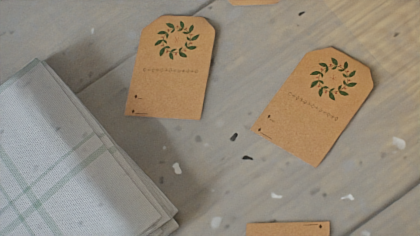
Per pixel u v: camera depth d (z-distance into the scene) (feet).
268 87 2.427
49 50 2.565
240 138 2.386
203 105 2.435
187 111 2.431
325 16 2.479
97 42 2.552
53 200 2.352
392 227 2.242
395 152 2.311
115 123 2.453
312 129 2.361
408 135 2.322
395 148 2.315
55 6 2.615
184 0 2.560
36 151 2.410
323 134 2.352
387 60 2.406
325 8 2.488
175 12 2.548
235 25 2.508
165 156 2.398
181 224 2.324
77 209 2.332
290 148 2.352
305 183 2.316
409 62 2.395
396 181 2.283
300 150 2.346
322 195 2.298
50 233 2.319
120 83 2.494
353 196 2.286
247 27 2.501
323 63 2.423
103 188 2.343
